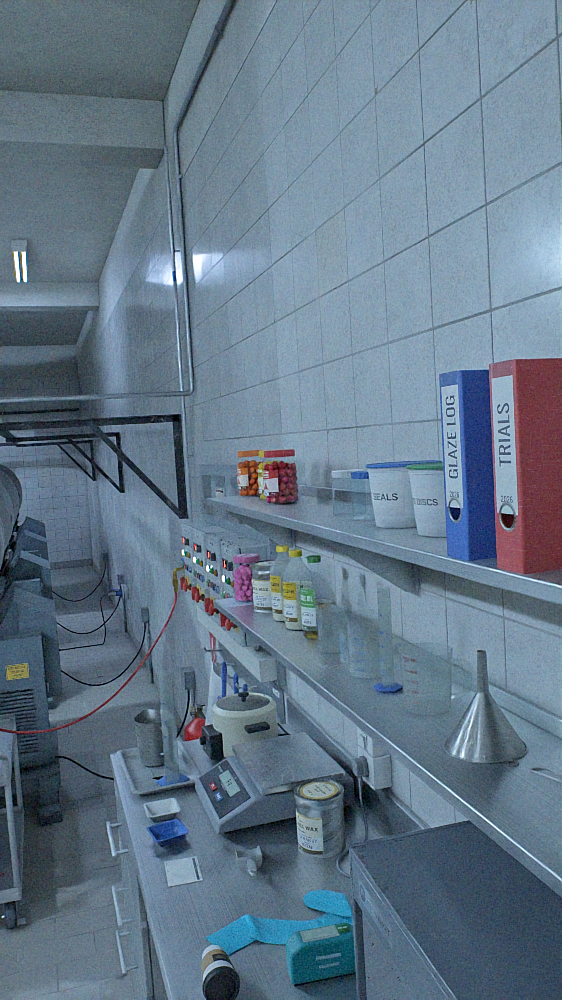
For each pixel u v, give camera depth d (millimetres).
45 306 7864
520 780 1054
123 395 3556
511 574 863
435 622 1572
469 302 1358
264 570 2180
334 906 1543
